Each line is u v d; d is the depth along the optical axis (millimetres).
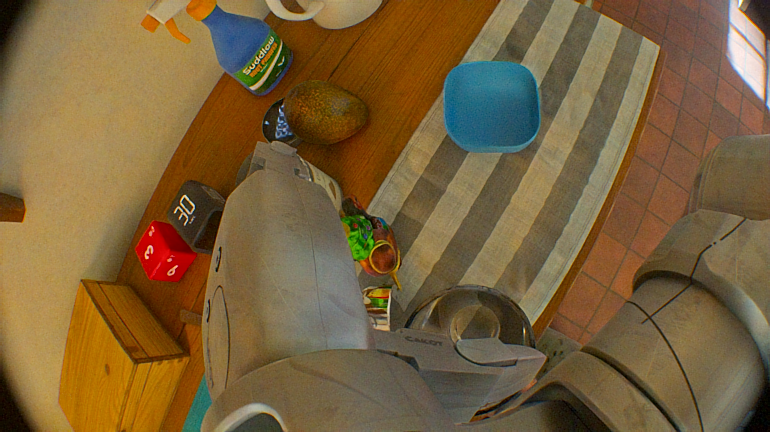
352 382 65
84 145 393
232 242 101
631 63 369
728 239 61
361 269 410
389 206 416
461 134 401
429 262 392
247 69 434
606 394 62
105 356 365
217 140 506
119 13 340
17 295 348
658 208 1098
